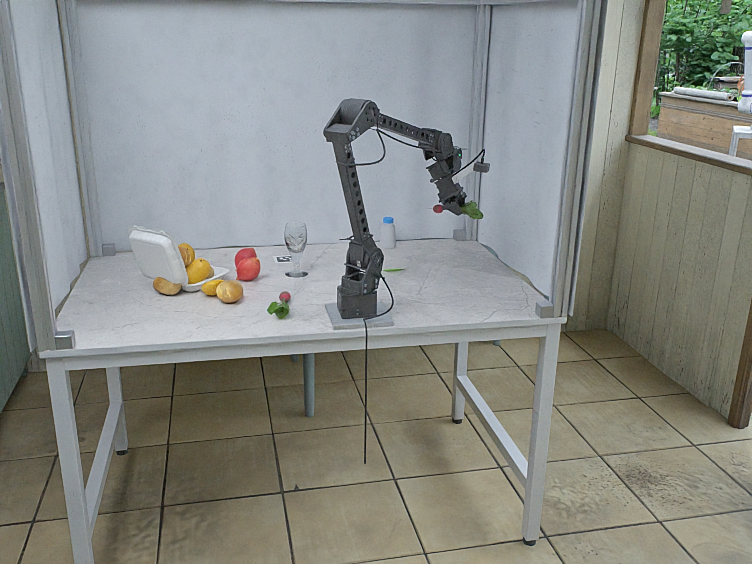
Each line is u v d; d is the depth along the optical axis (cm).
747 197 286.3
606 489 259.6
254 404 313.8
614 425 301.5
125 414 304.7
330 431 293.9
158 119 245.7
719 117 815.5
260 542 230.6
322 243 270.4
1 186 302.4
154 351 185.7
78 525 197.4
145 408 309.6
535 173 226.3
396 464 272.5
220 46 242.8
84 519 197.2
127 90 241.4
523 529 231.5
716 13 1248.0
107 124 244.0
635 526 240.7
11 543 229.0
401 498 253.5
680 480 265.6
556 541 232.9
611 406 316.7
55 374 182.6
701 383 320.2
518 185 237.3
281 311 202.7
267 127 253.5
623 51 348.4
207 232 260.6
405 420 303.4
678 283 332.1
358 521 240.9
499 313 206.7
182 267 210.6
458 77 260.5
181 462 272.0
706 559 226.4
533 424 219.2
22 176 166.1
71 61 230.3
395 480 263.3
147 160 249.3
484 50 254.5
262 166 257.0
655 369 351.7
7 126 161.3
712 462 276.7
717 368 309.2
